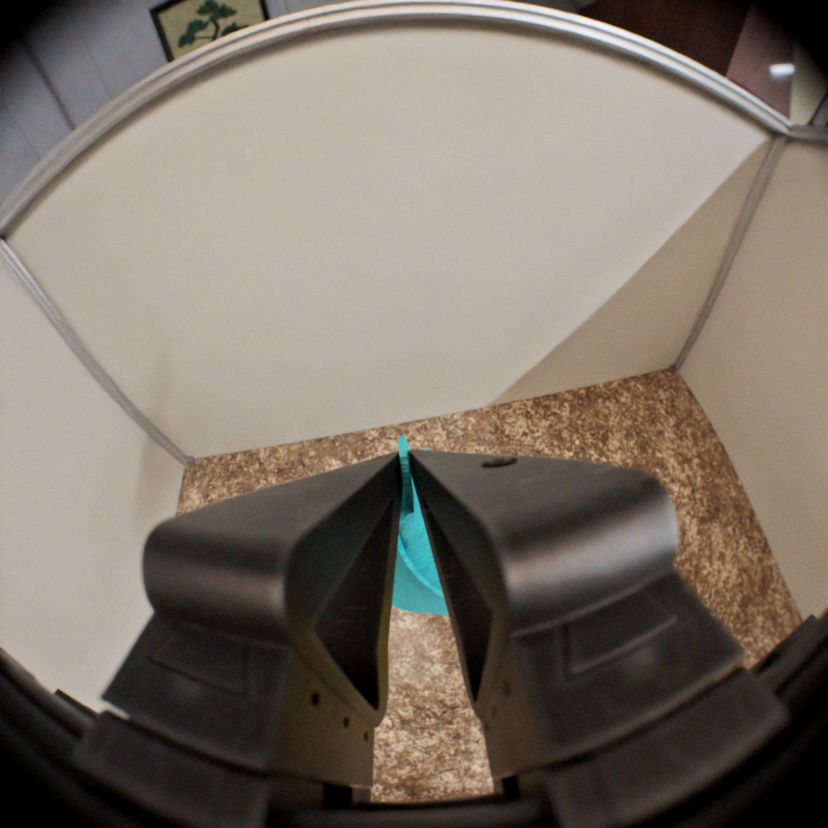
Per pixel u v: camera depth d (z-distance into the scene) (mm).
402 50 150
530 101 198
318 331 443
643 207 299
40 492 206
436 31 132
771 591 223
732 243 309
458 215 329
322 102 192
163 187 211
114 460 403
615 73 142
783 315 242
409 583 169
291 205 288
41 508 200
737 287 346
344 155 251
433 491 52
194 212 255
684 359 599
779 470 282
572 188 293
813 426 202
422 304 434
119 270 267
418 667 358
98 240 217
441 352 515
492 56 154
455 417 651
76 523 264
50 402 253
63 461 268
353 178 276
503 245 368
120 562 337
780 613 188
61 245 189
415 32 133
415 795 187
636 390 627
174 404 502
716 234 307
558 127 222
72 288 245
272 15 437
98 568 278
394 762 235
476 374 570
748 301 325
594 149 239
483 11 104
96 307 290
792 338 232
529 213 328
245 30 95
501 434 611
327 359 490
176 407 509
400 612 424
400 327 462
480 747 241
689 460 483
